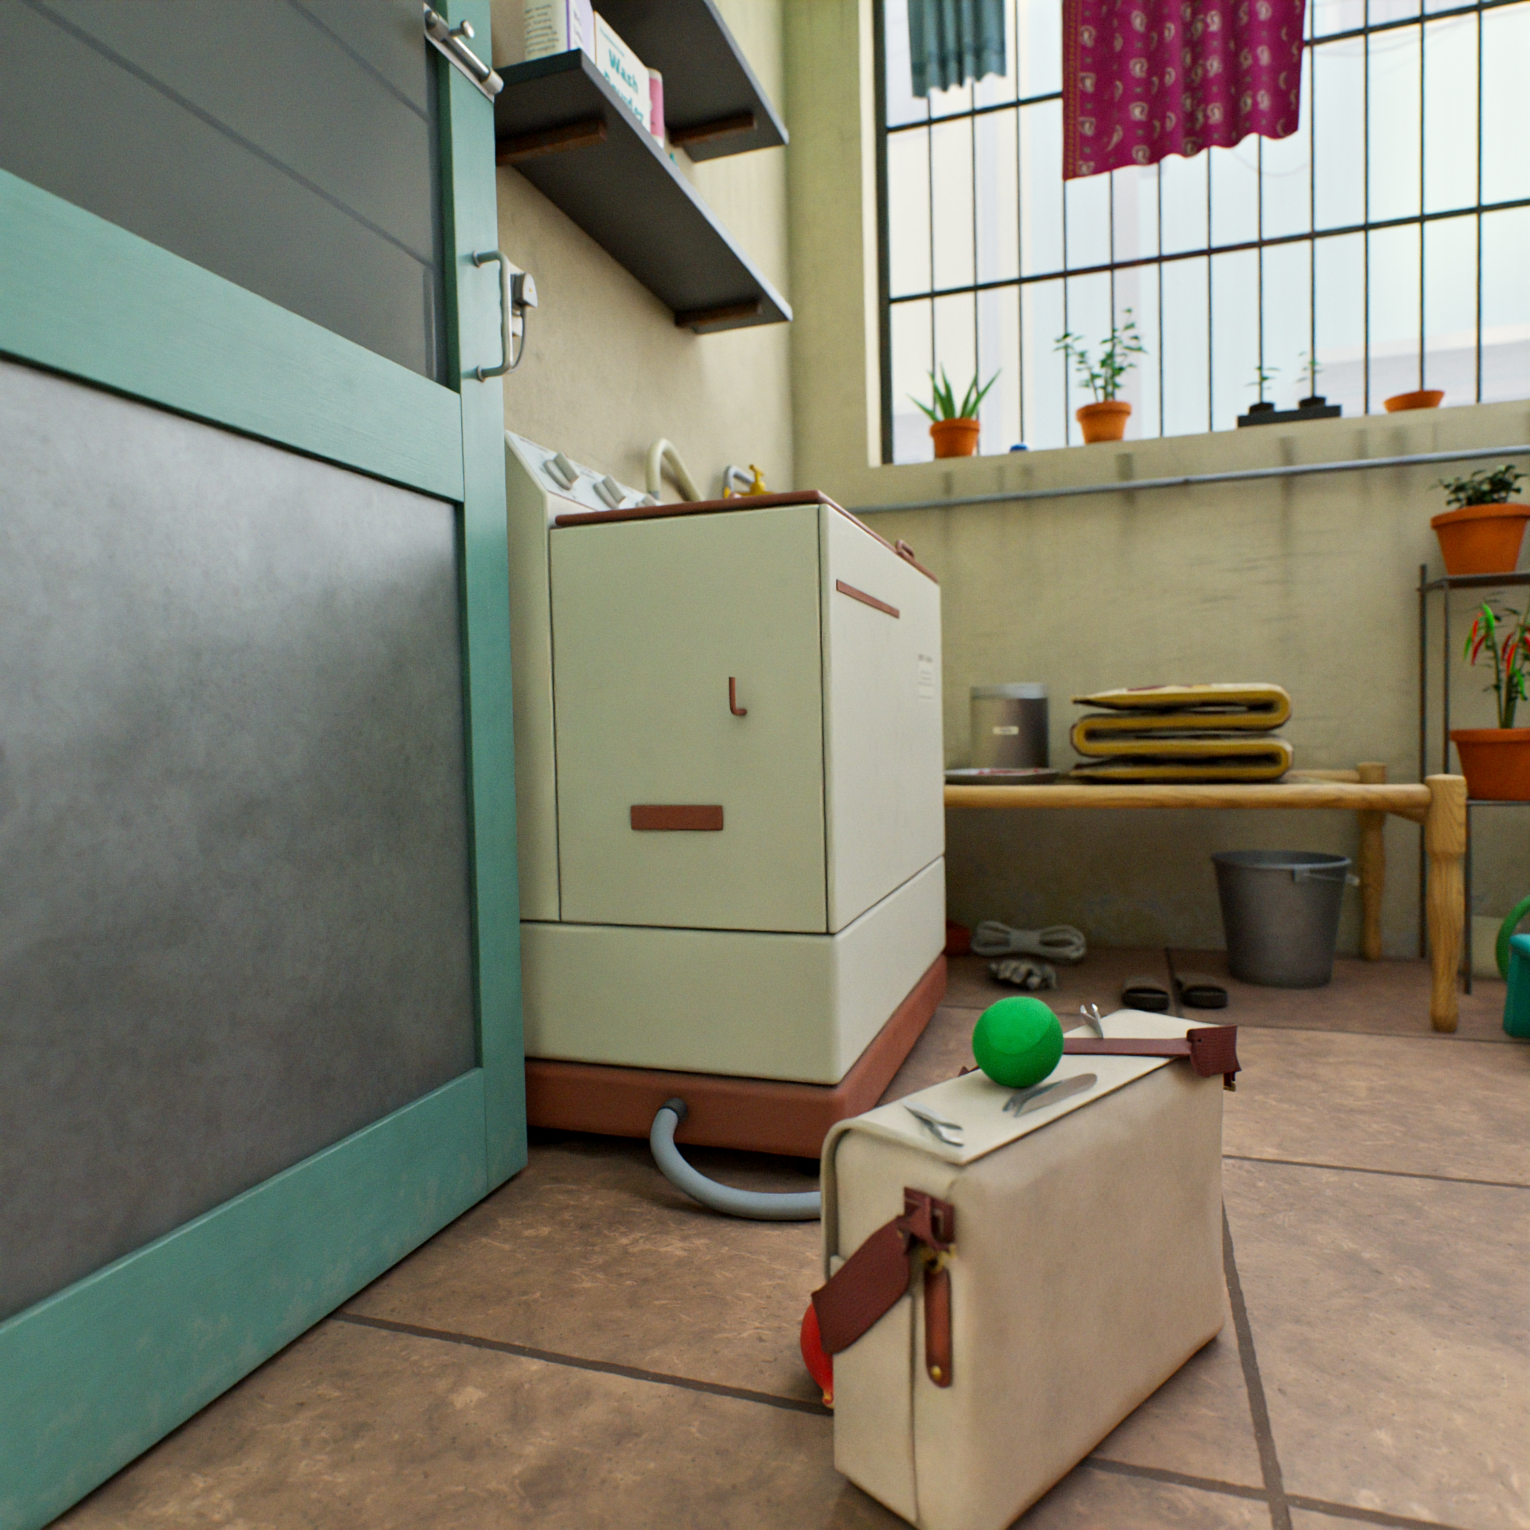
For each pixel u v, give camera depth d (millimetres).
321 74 980
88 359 739
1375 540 2294
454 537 1161
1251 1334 909
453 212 1151
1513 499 2209
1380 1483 730
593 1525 708
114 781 766
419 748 1099
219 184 867
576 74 1255
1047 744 2343
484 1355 905
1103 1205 749
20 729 701
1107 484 2431
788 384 2674
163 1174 802
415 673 1094
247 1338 864
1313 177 2443
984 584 2568
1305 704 2353
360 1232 993
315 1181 939
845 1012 1232
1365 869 2256
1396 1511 704
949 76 2320
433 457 1110
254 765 890
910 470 2614
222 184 870
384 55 1065
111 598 765
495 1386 861
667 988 1271
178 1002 816
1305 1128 1361
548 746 1309
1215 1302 878
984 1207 654
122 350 764
